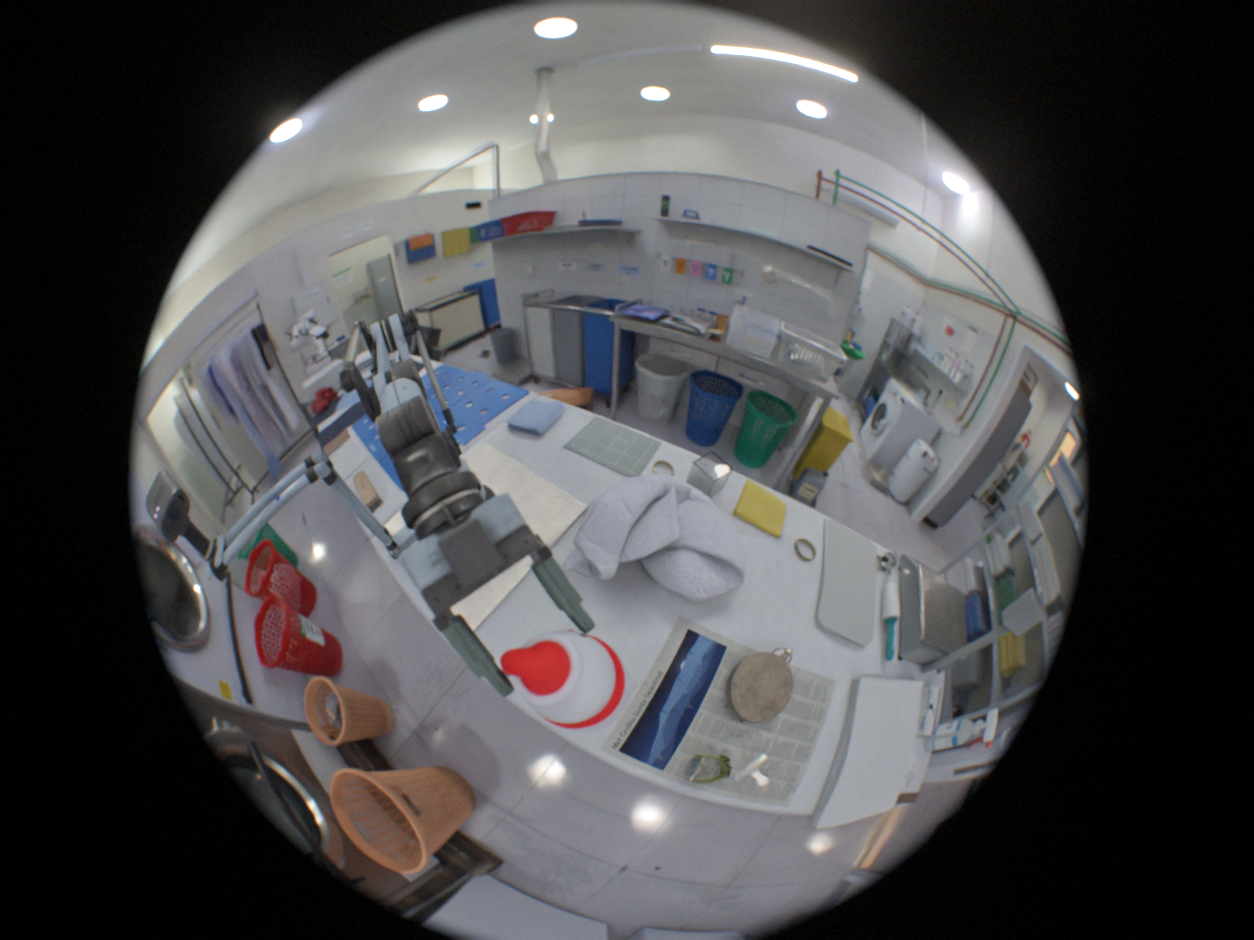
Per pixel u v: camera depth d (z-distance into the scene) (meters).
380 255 2.936
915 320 1.582
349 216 1.252
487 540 0.160
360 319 3.347
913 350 1.872
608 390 2.292
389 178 1.873
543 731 0.863
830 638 0.421
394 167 1.633
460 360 3.225
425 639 1.080
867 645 0.386
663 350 1.620
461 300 3.106
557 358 2.343
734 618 0.481
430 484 0.161
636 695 0.388
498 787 0.632
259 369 1.069
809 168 1.290
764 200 0.983
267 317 1.029
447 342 3.280
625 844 0.454
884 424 1.817
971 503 1.697
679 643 0.452
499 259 2.314
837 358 1.045
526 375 2.675
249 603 0.542
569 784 0.689
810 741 0.275
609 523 0.498
